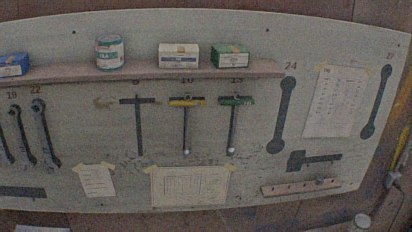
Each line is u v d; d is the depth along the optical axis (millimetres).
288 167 1079
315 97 932
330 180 1138
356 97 955
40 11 704
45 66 749
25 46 725
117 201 1060
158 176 1016
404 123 1096
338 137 1041
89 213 1111
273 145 1014
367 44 855
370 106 988
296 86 905
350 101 960
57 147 908
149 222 1173
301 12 804
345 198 1283
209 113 916
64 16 705
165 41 783
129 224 1167
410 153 1209
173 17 752
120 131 908
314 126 993
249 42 813
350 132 1038
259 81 881
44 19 698
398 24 850
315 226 1362
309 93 924
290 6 792
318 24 805
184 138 951
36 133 871
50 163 898
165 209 1110
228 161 1024
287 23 795
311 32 817
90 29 736
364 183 1252
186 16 755
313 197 1198
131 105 868
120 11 724
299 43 831
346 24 813
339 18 824
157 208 1102
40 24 703
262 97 910
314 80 902
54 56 756
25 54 704
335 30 820
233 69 761
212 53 777
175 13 747
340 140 1050
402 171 1270
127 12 728
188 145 967
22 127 852
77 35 738
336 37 832
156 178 1020
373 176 1238
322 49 849
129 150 949
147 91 852
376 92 959
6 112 817
